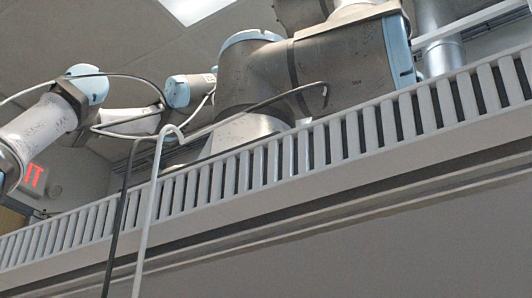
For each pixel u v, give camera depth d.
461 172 0.357
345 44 0.565
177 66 3.120
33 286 0.556
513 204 0.453
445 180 0.365
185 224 0.433
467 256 0.537
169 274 0.591
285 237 0.439
